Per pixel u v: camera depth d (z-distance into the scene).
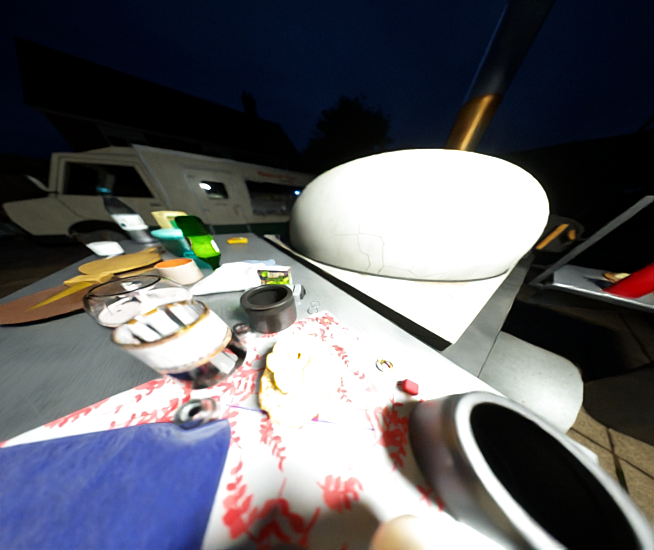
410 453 0.143
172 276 0.380
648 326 1.512
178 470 0.128
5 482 0.120
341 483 0.126
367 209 0.428
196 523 0.107
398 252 0.442
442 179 0.382
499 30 0.624
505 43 0.621
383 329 0.290
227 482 0.125
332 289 0.422
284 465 0.134
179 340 0.121
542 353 0.581
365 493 0.122
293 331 0.276
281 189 5.815
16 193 3.749
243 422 0.159
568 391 0.458
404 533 0.081
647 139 8.211
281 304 0.232
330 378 0.171
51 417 0.158
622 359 1.147
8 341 0.237
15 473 0.124
